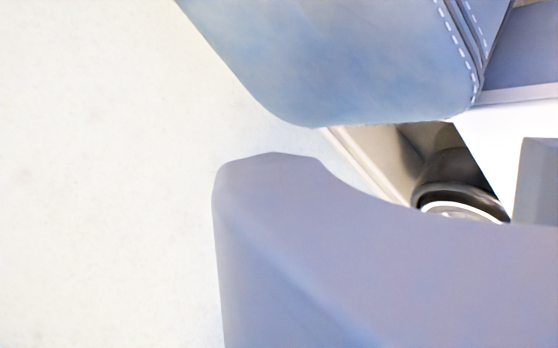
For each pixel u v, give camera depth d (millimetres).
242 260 84
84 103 282
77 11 282
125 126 295
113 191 288
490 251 72
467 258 71
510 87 244
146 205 300
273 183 103
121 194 291
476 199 340
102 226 284
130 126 297
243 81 249
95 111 285
